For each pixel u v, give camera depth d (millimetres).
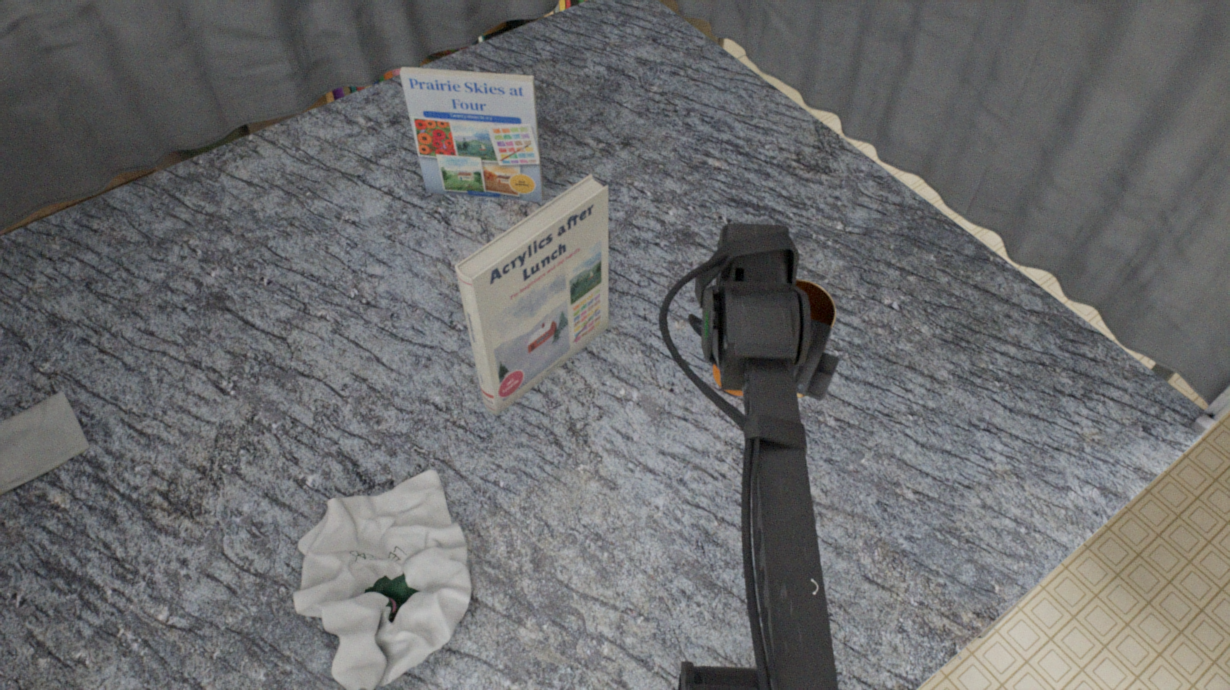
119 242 1338
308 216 1368
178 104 1400
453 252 1318
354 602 912
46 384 1174
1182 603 1804
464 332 1224
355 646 884
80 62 1268
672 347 613
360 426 1130
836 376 1173
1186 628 1772
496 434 1121
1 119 1259
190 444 1115
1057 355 1192
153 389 1168
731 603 983
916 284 1272
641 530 1038
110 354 1205
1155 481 1981
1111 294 1202
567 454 1103
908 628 963
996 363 1184
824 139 1473
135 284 1284
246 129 2046
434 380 1174
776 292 665
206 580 1003
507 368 1087
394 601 976
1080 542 1023
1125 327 1184
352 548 1009
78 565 1014
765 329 630
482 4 1627
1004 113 1201
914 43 1269
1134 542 1890
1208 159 996
